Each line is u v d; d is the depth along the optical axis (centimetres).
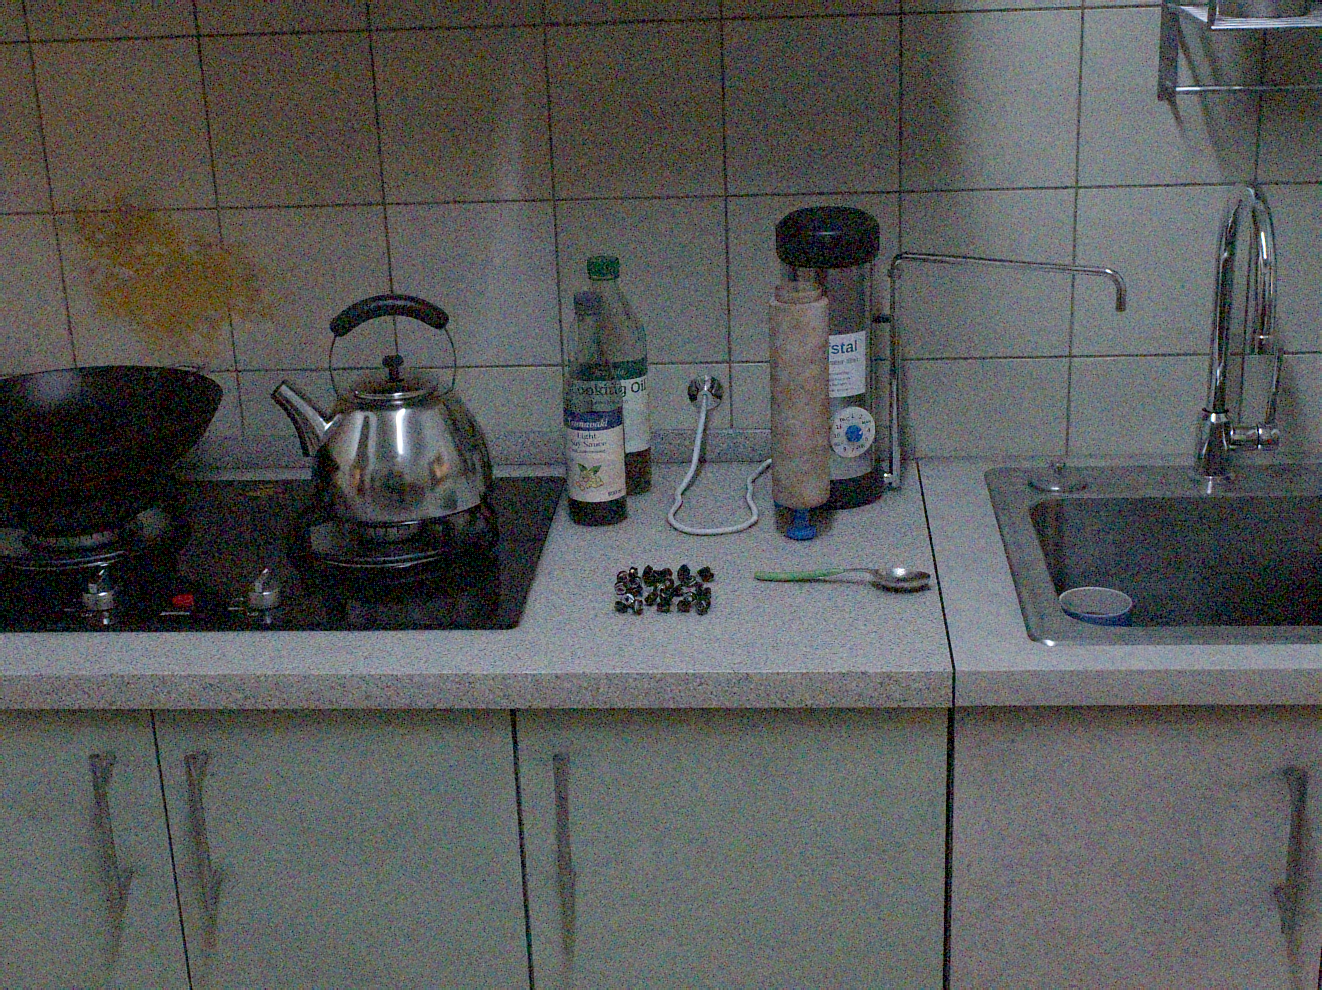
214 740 183.9
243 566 202.4
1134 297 221.7
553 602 192.1
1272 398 213.8
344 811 185.6
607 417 207.6
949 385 226.9
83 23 219.4
